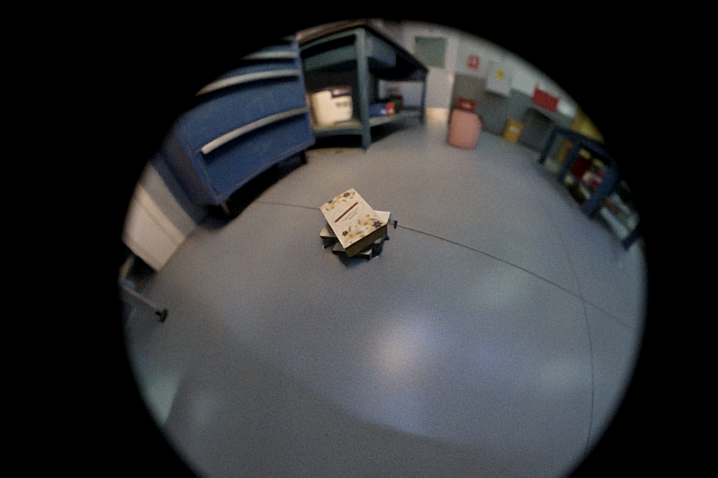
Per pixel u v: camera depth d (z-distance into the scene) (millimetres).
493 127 2353
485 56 1111
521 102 1580
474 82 1697
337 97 725
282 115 455
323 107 771
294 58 298
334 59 438
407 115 1247
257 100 331
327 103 746
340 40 354
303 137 656
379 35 328
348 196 406
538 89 1144
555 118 1407
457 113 904
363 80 507
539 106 1426
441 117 2261
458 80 1790
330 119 859
